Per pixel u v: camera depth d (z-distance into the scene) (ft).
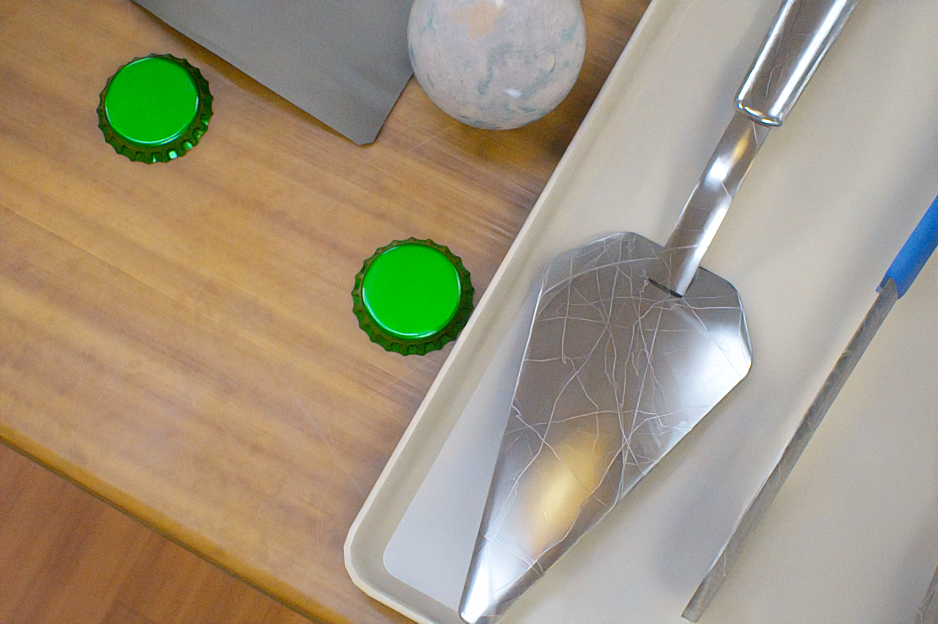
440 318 1.724
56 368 1.745
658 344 1.698
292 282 1.758
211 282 1.760
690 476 1.693
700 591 1.577
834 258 1.737
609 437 1.661
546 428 1.661
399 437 1.720
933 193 1.749
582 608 1.668
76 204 1.782
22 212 1.782
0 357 1.749
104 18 1.827
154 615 4.706
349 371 1.736
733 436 1.701
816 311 1.726
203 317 1.752
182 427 1.728
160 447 1.724
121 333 1.751
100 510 4.774
